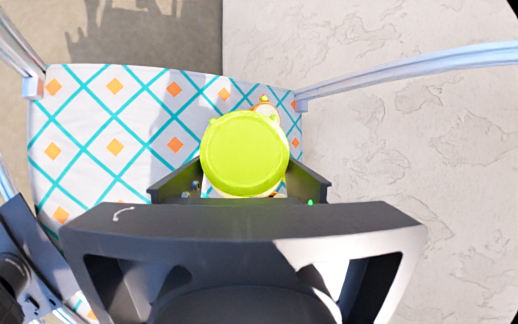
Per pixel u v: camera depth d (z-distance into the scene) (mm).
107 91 264
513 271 159
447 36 256
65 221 235
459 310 242
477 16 186
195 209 51
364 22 411
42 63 184
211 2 1060
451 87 276
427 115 329
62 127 228
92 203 261
